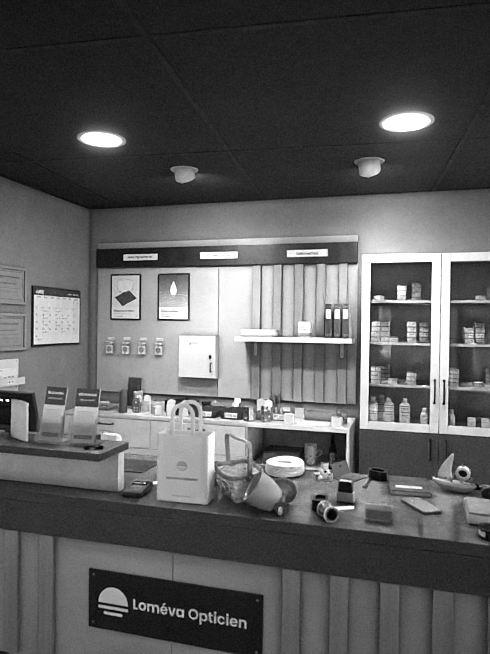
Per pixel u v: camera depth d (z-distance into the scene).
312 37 1.787
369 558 1.761
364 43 1.820
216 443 3.731
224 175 3.457
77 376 4.398
